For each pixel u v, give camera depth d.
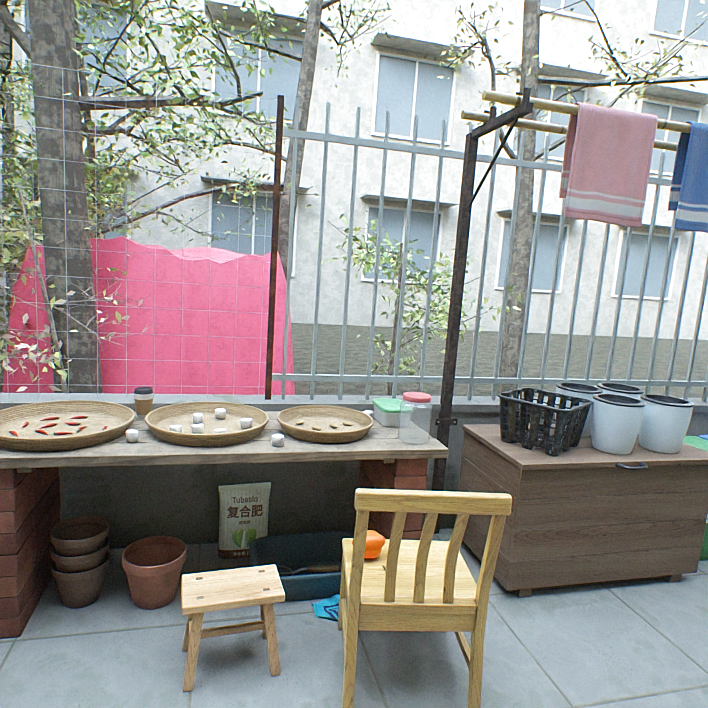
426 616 1.347
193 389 3.756
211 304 3.699
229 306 3.733
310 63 4.992
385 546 1.606
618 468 1.893
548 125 1.998
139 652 1.512
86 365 3.413
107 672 1.432
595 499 1.891
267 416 1.824
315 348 2.151
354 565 1.288
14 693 1.344
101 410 1.862
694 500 2.007
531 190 5.015
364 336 9.368
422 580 1.339
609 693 1.478
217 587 1.445
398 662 1.542
